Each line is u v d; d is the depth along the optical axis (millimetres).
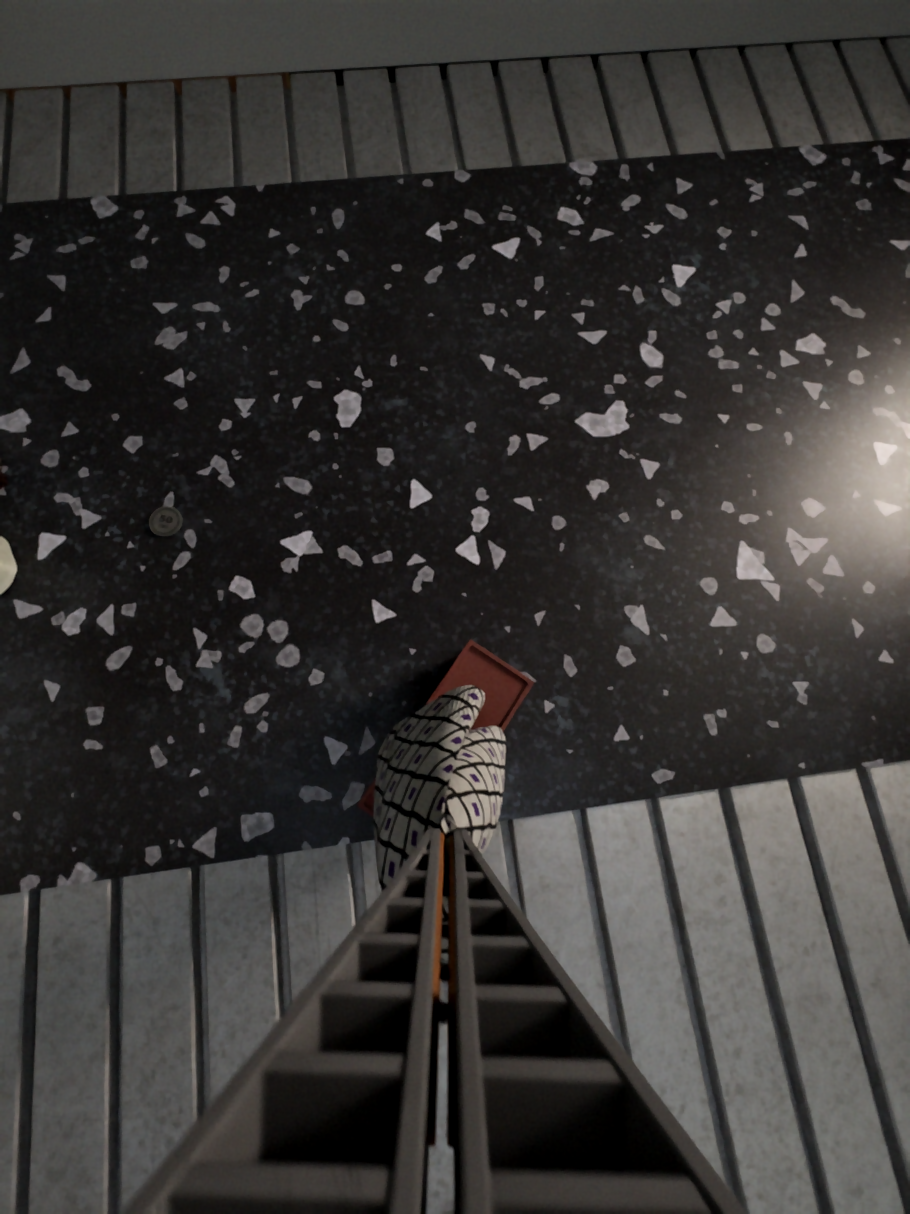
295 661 382
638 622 397
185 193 478
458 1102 57
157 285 454
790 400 446
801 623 400
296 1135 59
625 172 500
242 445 421
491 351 448
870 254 486
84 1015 329
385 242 472
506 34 513
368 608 393
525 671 385
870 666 394
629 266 474
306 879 351
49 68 493
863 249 487
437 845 135
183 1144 50
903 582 411
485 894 115
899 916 357
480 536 409
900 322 469
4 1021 327
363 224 476
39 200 474
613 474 425
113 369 433
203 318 447
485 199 487
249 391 432
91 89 507
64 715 368
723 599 403
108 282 453
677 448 432
